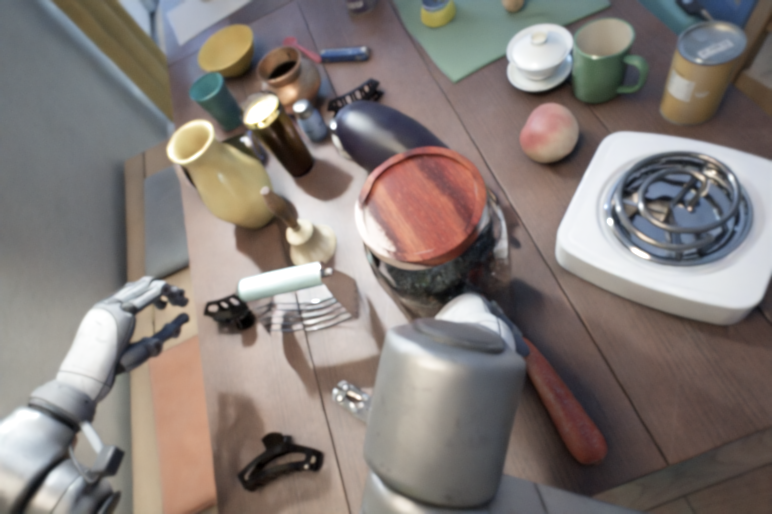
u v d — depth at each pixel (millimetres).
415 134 672
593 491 506
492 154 741
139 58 1767
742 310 498
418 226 413
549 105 656
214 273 806
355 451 602
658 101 692
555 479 522
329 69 954
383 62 914
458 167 428
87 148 1422
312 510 586
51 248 1117
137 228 1373
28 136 1206
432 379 214
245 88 1012
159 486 993
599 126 704
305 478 606
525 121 749
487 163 737
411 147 667
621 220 549
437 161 438
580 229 584
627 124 691
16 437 448
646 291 542
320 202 805
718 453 1093
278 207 649
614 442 520
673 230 524
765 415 490
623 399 536
